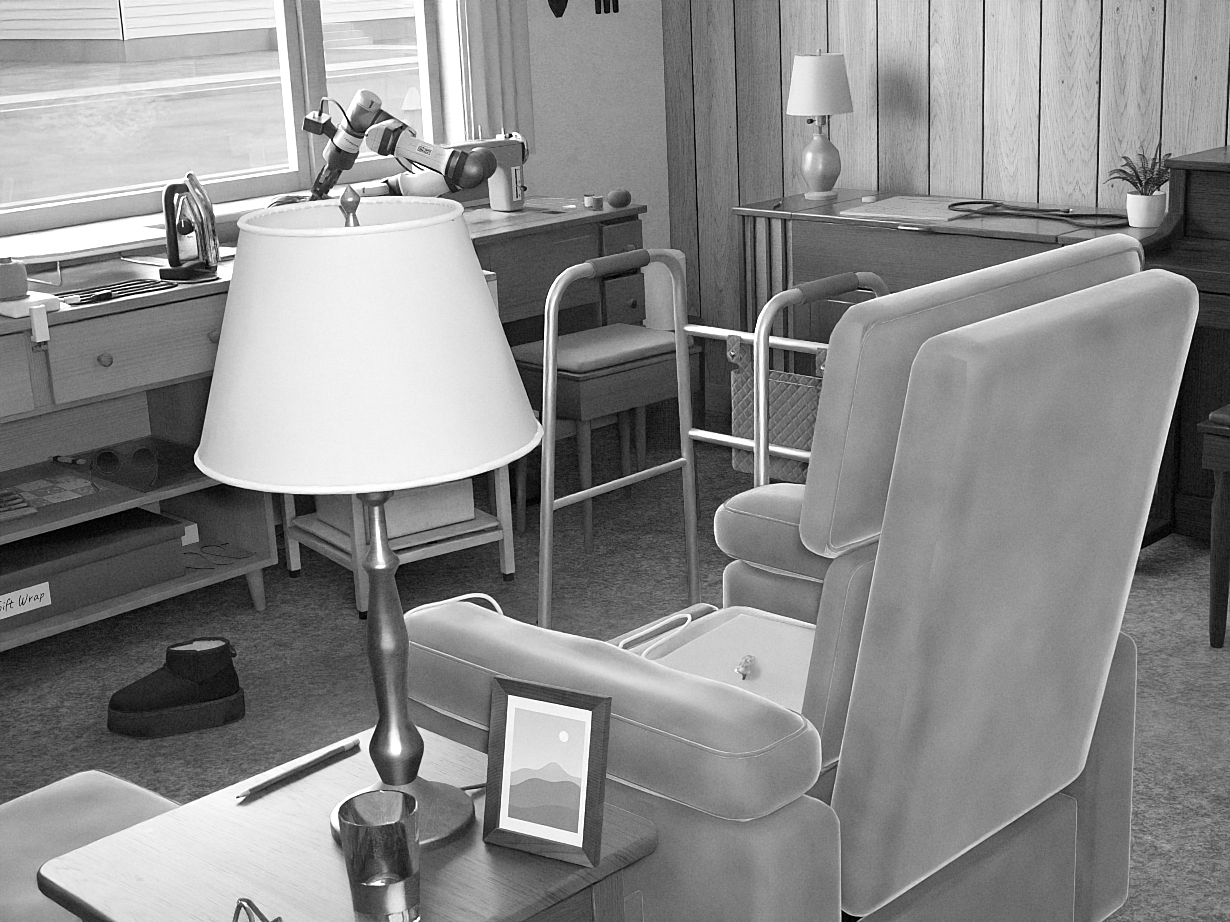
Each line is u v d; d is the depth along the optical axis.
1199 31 4.403
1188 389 4.265
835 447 1.917
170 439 4.368
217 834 1.880
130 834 1.889
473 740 2.308
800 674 2.504
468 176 4.084
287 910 1.724
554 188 5.393
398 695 1.835
